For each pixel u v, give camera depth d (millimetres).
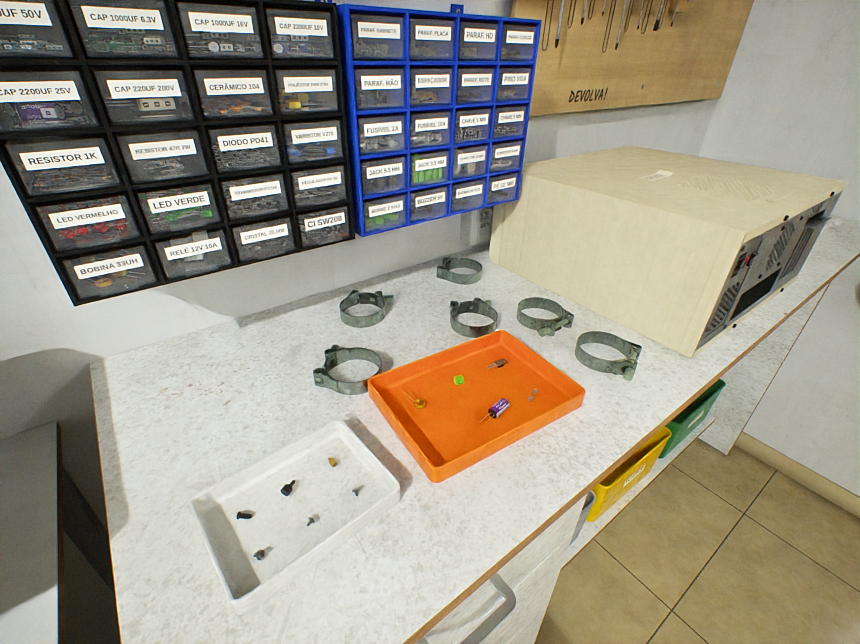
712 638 1023
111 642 774
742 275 549
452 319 618
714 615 1065
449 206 623
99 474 622
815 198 594
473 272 789
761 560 1184
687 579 1138
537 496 391
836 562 1182
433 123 545
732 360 571
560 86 801
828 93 1071
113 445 434
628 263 599
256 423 462
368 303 683
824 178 694
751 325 647
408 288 731
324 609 309
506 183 675
